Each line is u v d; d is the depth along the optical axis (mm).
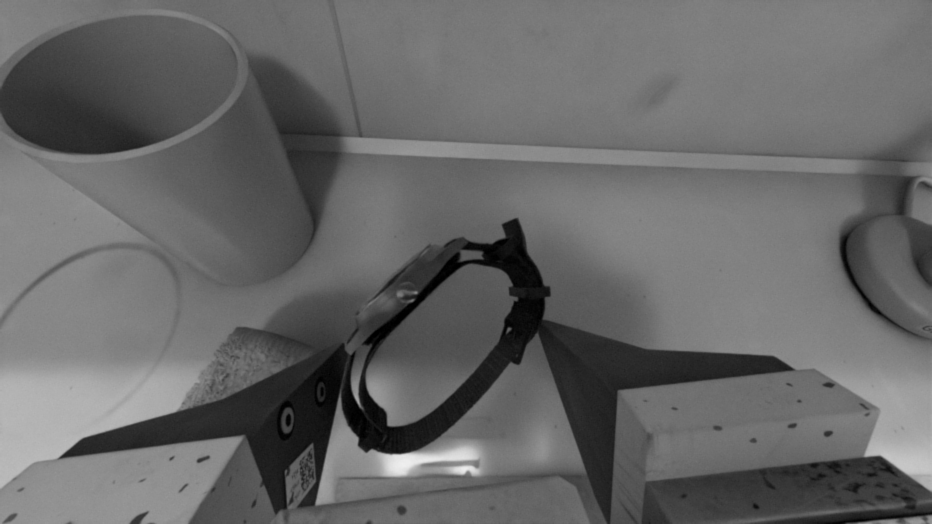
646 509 64
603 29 189
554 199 245
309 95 222
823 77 215
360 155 251
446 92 220
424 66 206
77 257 203
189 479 60
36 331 185
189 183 131
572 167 259
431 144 252
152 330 189
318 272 210
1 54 200
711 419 61
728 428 60
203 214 145
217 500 59
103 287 197
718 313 216
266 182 158
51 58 137
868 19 187
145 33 149
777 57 204
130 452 67
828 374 204
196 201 138
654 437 59
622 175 259
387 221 228
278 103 227
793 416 60
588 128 245
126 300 195
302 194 200
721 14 183
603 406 77
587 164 261
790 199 260
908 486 58
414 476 168
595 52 200
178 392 177
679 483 62
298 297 202
